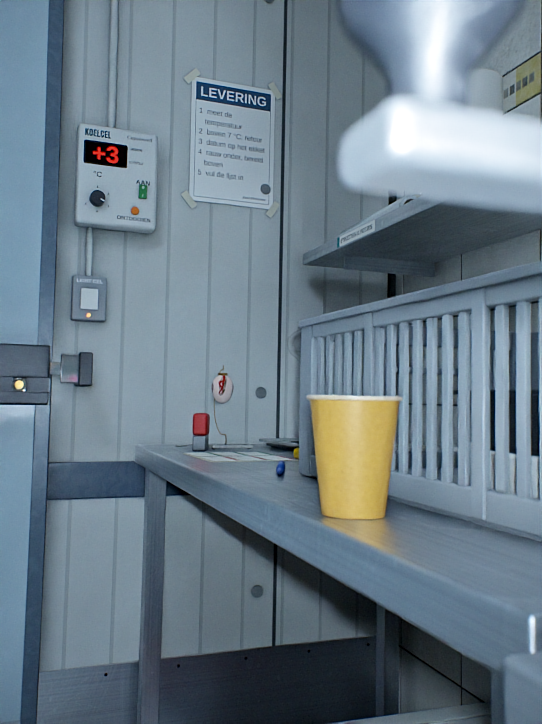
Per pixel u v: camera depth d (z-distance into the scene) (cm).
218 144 169.1
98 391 156.9
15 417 143.5
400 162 12.8
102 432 156.8
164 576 159.9
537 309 133.2
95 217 153.7
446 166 13.0
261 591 167.2
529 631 36.0
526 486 56.3
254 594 166.6
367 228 139.0
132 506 158.2
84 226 156.2
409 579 46.7
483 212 120.6
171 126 165.6
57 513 152.7
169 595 160.1
